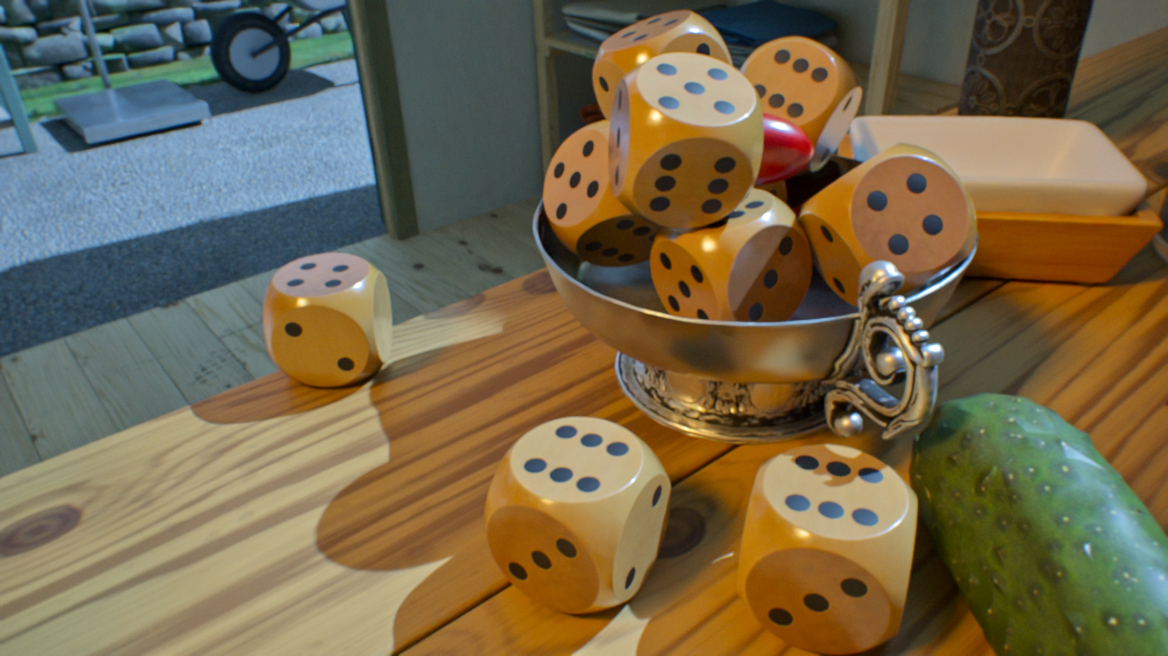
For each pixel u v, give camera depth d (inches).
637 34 12.81
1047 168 16.93
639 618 9.47
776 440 11.92
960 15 77.43
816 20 83.55
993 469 8.88
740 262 10.66
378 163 96.39
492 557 10.27
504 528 9.21
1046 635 7.57
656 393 12.69
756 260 10.79
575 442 9.53
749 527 8.74
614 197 11.55
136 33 167.37
